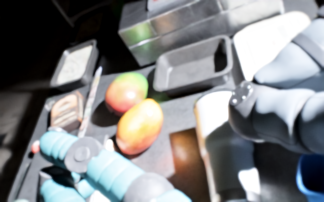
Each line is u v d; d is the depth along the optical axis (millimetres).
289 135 319
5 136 2676
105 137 668
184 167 616
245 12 742
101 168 133
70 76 965
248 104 374
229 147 504
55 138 150
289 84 366
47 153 148
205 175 585
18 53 3727
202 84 714
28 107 2819
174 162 634
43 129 911
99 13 1171
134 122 635
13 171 2318
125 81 745
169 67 827
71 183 149
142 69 890
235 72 722
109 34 1111
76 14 2320
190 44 814
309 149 316
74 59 1028
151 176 126
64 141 148
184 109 717
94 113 855
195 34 792
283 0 813
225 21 762
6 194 2186
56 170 158
